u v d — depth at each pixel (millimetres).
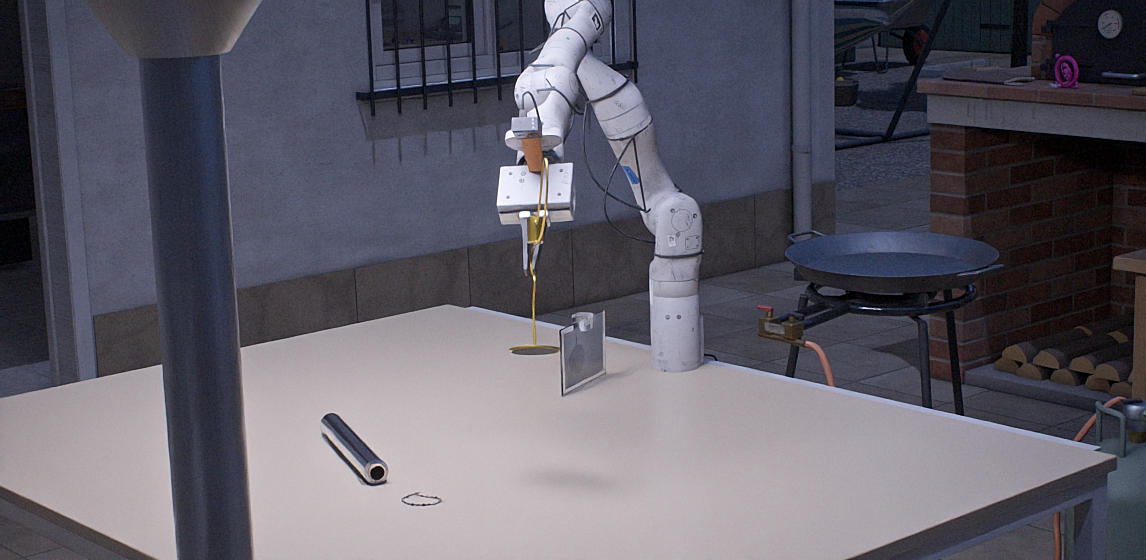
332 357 3838
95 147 6363
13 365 7164
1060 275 6739
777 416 3317
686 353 3630
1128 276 6883
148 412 3477
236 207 6741
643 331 7366
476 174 7409
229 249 1561
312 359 3827
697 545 2693
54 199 6354
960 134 6299
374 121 7069
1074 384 6221
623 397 3471
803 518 2790
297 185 6892
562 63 3275
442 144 7285
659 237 3579
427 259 7303
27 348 7426
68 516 2910
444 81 7302
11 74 13100
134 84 6424
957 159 6324
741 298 7880
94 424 3410
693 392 3489
